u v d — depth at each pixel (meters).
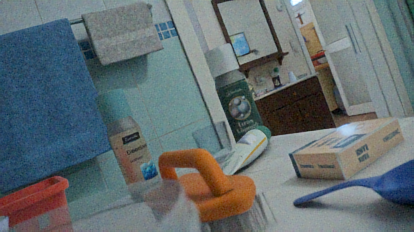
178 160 0.280
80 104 0.945
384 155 0.300
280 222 0.248
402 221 0.184
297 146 0.464
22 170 0.853
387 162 0.281
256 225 0.259
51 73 0.917
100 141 0.954
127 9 1.043
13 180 0.842
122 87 1.086
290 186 0.316
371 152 0.294
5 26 0.957
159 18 1.178
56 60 0.931
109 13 1.016
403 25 1.816
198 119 1.189
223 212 0.224
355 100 4.863
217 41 3.345
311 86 3.421
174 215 0.261
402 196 0.183
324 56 5.522
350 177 0.280
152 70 1.139
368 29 1.710
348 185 0.229
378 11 1.730
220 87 0.542
